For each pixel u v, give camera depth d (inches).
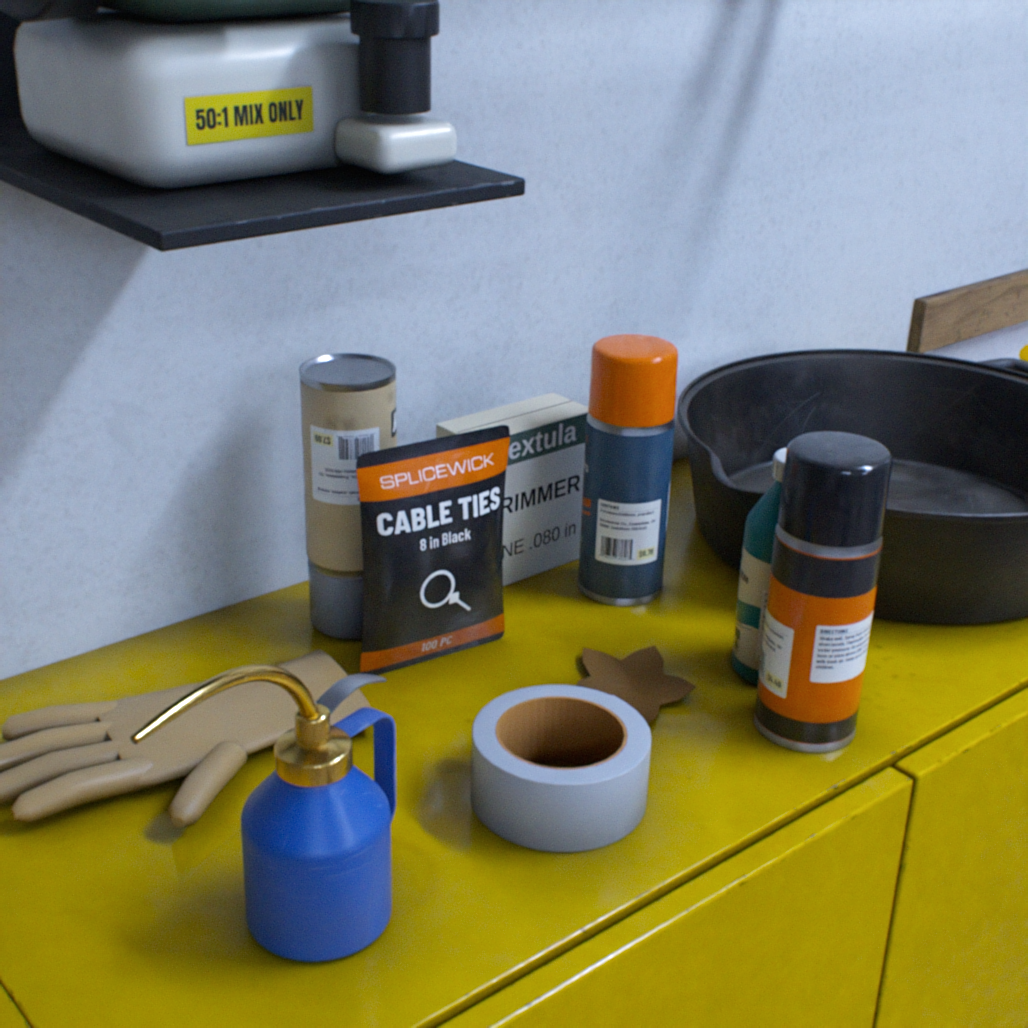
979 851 40.24
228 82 26.88
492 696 38.95
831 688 36.07
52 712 36.01
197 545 41.88
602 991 30.24
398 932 30.39
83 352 37.55
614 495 42.35
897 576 42.17
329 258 41.49
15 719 35.78
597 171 47.09
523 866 32.46
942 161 59.27
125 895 31.26
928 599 42.45
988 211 62.70
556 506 45.08
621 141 47.33
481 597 40.26
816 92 52.77
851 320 58.92
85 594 40.02
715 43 48.60
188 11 26.66
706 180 50.57
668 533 48.61
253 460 42.15
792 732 36.74
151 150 26.53
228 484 41.86
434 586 39.03
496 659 40.74
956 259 62.36
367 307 42.94
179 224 25.13
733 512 44.83
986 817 39.78
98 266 37.02
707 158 50.23
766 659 36.82
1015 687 40.22
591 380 41.88
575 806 32.40
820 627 35.35
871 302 59.39
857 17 52.83
